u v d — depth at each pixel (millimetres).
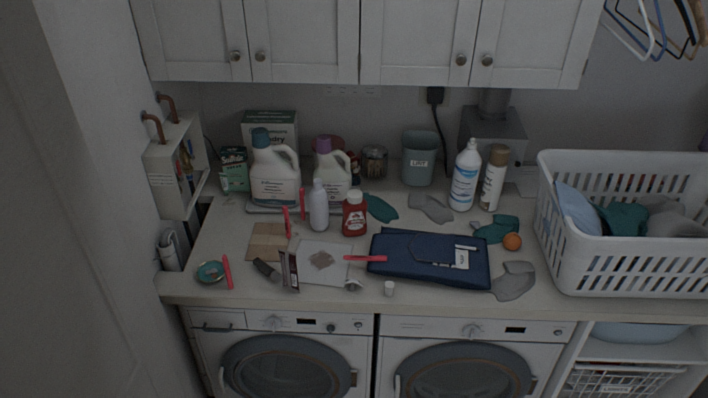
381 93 1847
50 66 796
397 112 1893
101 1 1173
